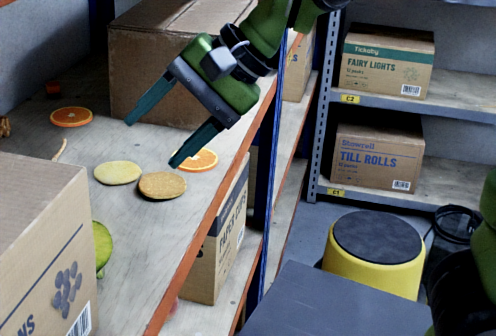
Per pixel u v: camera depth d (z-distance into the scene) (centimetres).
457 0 213.9
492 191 43.3
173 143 103.4
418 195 257.7
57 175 54.4
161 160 98.1
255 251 149.0
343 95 241.1
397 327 77.8
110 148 101.0
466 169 279.1
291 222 239.2
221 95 64.5
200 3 116.5
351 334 76.5
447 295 48.4
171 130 107.7
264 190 152.5
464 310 45.5
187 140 70.1
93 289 61.7
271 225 234.6
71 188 53.4
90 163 96.4
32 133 104.8
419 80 233.0
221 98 64.7
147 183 89.2
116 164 94.1
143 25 102.7
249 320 78.1
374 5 266.2
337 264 175.2
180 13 109.9
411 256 170.5
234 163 100.3
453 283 48.7
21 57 115.3
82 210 56.2
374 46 232.6
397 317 79.4
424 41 237.6
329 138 300.7
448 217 208.0
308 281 85.2
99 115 112.1
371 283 169.8
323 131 250.2
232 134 107.2
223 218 125.0
